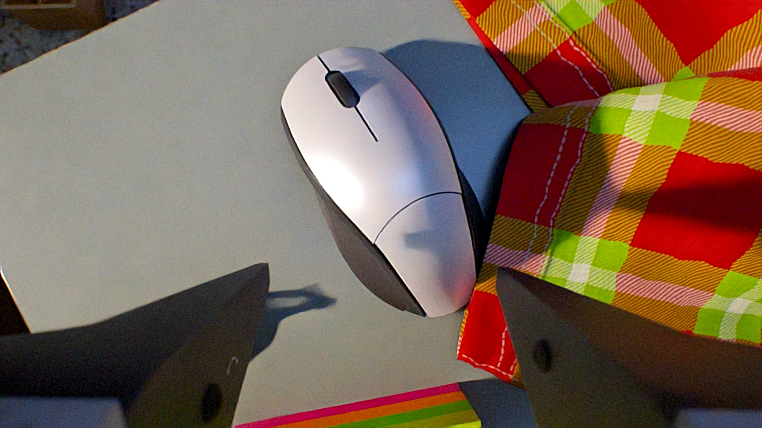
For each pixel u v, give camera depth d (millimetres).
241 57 153
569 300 79
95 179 150
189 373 60
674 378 51
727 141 129
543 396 76
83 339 58
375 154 116
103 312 150
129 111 151
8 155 149
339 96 125
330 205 125
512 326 94
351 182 117
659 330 65
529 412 154
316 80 135
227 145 152
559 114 146
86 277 150
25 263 149
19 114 150
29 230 149
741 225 137
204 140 152
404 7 155
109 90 151
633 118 136
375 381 153
